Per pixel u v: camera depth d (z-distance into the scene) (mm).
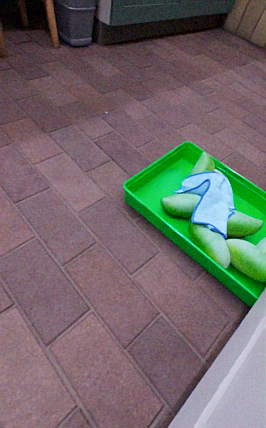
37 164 677
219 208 591
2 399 373
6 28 1153
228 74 1277
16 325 435
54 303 467
